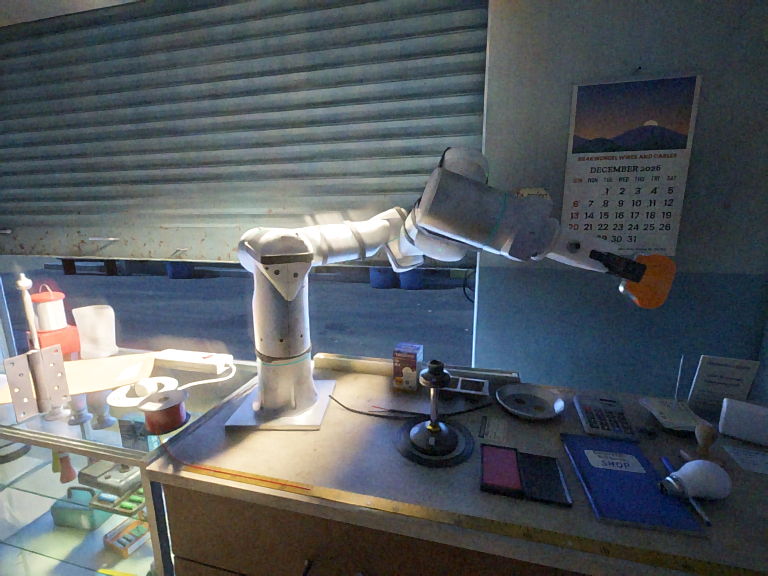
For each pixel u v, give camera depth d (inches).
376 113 55.72
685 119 37.63
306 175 60.31
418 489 22.50
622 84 38.40
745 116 36.60
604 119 39.40
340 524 21.97
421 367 36.37
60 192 74.30
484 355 48.02
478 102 51.91
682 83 37.13
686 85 37.08
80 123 69.75
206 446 26.83
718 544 18.64
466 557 20.21
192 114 63.40
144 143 67.03
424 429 27.46
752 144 36.89
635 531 19.43
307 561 23.09
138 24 62.57
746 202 37.92
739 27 35.41
